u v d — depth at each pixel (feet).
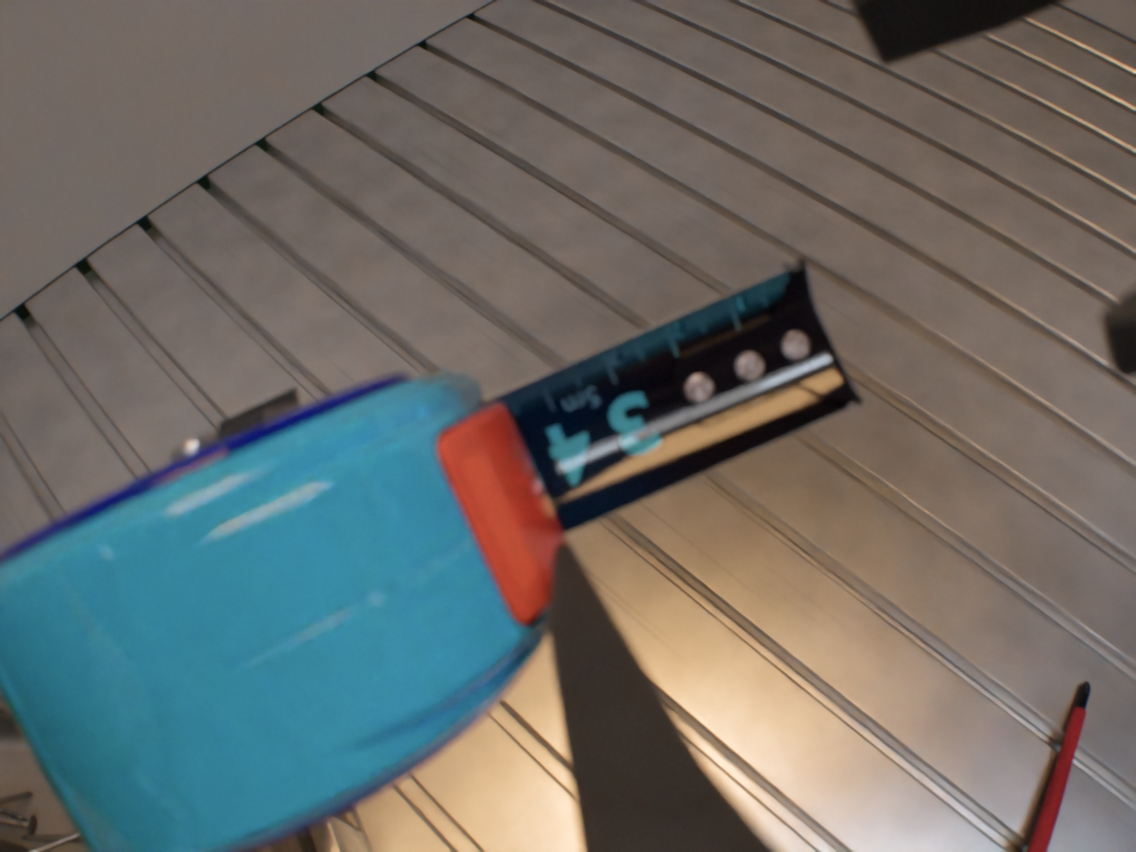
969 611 1.446
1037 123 2.142
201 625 0.253
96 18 1.714
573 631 0.269
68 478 1.684
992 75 2.263
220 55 2.004
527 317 1.848
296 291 1.927
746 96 2.236
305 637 0.261
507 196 2.056
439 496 0.290
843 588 1.485
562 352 1.792
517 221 2.008
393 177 2.118
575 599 0.285
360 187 2.106
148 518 0.250
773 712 1.375
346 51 2.276
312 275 2.005
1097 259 1.873
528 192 2.060
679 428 0.442
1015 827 1.245
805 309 0.435
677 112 2.202
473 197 2.061
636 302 1.856
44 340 1.950
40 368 1.851
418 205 2.057
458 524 0.293
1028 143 2.119
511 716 1.433
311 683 0.261
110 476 1.682
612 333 1.813
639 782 0.206
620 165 2.097
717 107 2.207
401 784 1.377
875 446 1.635
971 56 2.311
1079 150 2.081
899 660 1.408
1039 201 2.002
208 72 2.007
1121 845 1.210
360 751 0.266
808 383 0.437
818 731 1.354
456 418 0.313
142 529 0.249
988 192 2.001
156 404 1.775
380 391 0.320
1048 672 1.376
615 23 2.445
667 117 2.228
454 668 0.278
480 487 0.305
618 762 0.213
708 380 0.436
